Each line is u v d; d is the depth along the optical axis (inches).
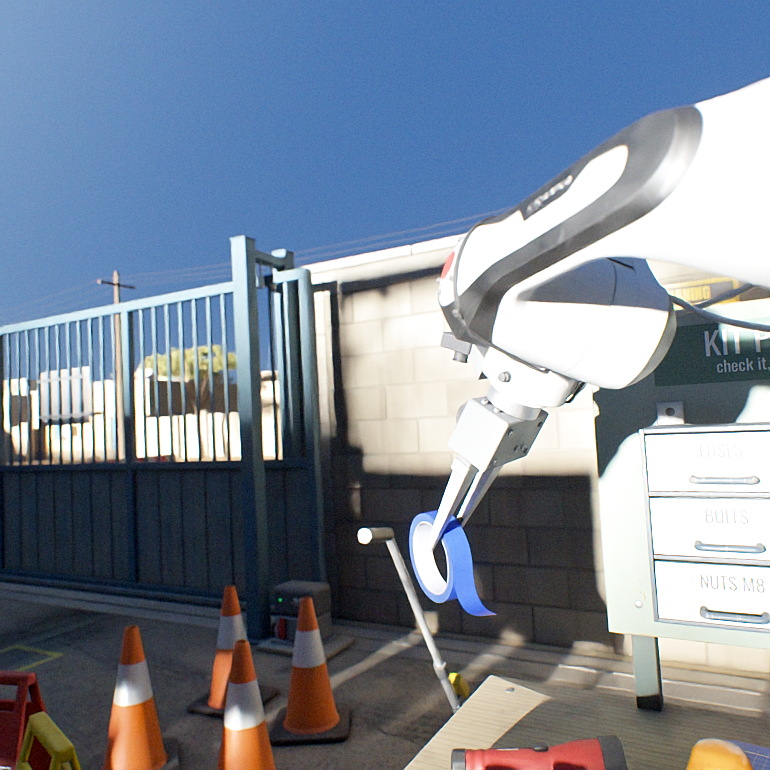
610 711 33.62
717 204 11.69
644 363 18.89
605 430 34.30
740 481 25.66
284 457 158.92
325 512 157.85
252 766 79.96
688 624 27.42
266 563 145.85
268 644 137.05
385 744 94.69
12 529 203.59
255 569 143.52
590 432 127.65
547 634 131.02
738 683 109.20
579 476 128.56
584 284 18.31
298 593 135.34
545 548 131.50
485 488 27.62
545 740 30.99
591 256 14.55
